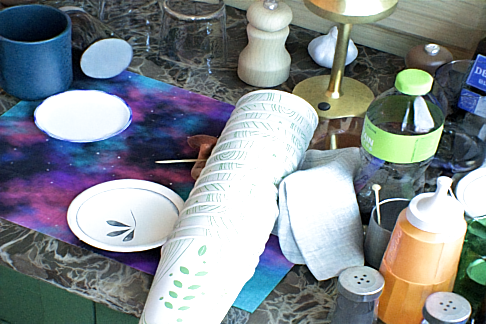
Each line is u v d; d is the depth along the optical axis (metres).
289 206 1.082
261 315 1.051
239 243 1.026
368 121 1.050
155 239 1.099
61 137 1.213
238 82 1.316
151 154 1.212
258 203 1.059
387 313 1.028
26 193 1.159
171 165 1.200
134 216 1.129
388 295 1.013
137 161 1.203
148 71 1.324
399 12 1.317
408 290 0.995
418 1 1.299
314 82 1.301
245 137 1.113
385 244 1.069
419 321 1.026
